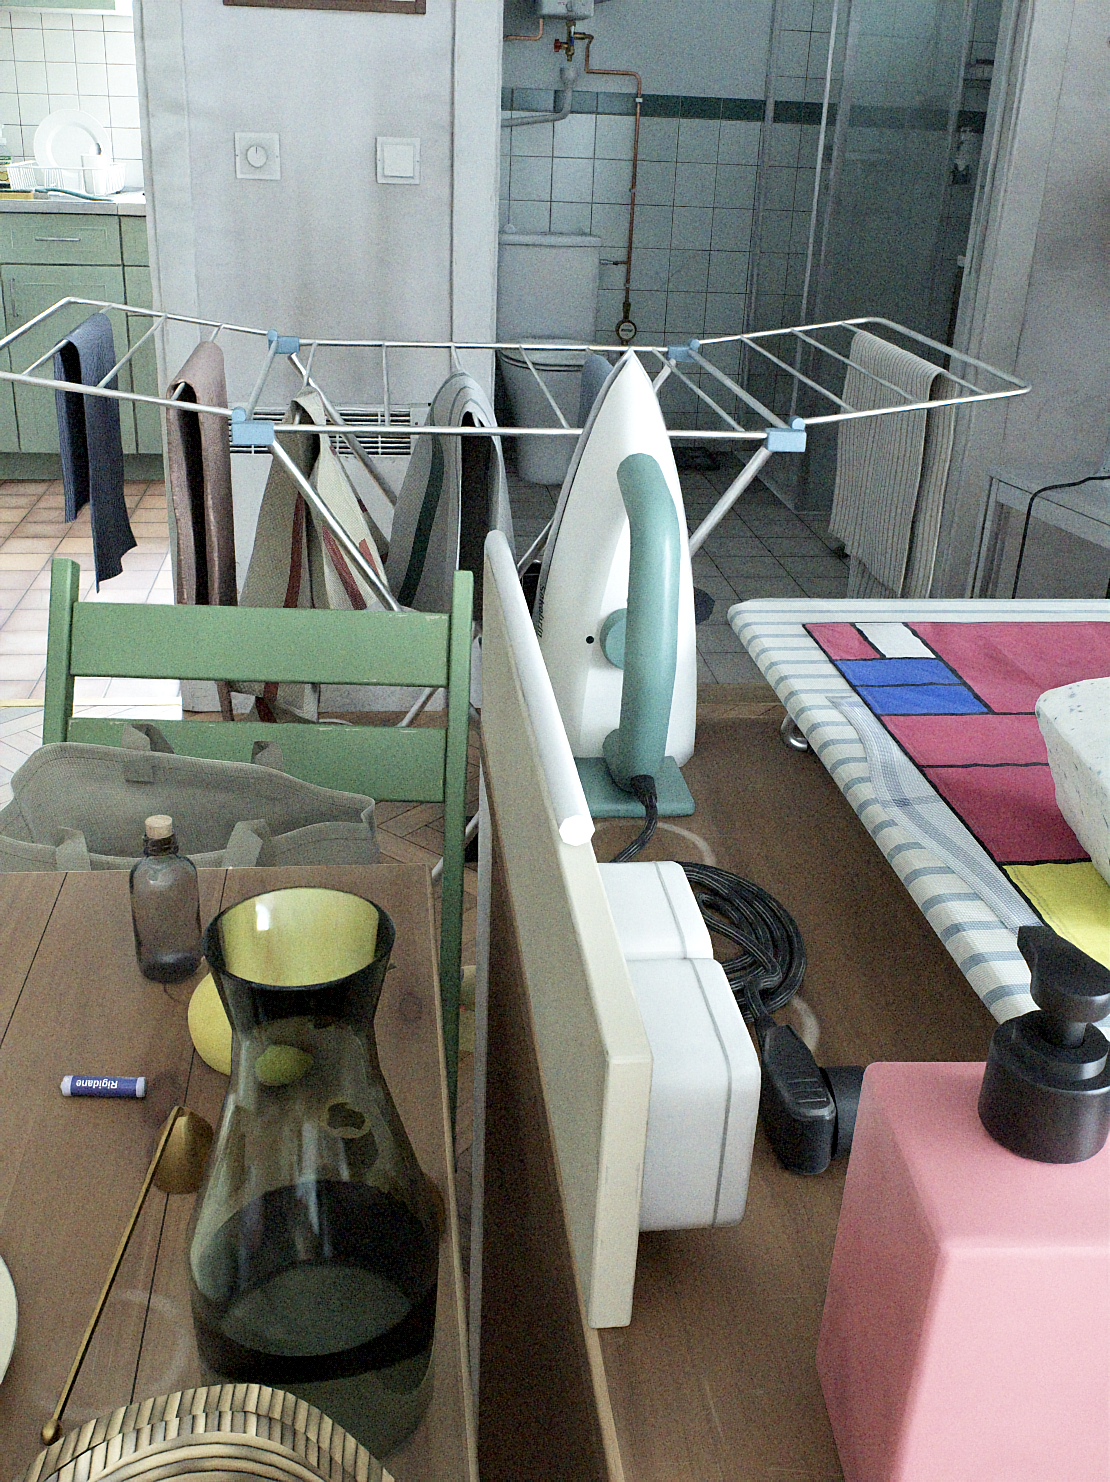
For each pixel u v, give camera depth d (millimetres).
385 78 2547
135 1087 734
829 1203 536
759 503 4783
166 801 1238
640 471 779
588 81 4869
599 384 1666
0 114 4683
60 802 1205
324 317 2712
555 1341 628
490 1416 1043
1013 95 2693
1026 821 639
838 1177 549
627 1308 472
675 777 848
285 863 1084
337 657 1362
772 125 4980
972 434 2952
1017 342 2880
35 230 4329
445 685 1365
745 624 876
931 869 598
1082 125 2728
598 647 839
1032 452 3002
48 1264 633
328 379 2762
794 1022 642
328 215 2635
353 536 1507
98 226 4346
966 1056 623
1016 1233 350
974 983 537
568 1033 516
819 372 4494
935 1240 349
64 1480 461
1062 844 620
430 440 1670
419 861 2467
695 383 5355
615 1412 445
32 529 4186
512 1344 847
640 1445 435
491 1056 981
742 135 4997
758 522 4563
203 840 1267
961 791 665
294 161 2588
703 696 3201
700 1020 475
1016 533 3077
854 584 1877
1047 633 875
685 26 4831
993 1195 358
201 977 844
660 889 554
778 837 805
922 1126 385
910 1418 370
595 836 797
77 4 4298
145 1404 482
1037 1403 370
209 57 2498
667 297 5207
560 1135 544
